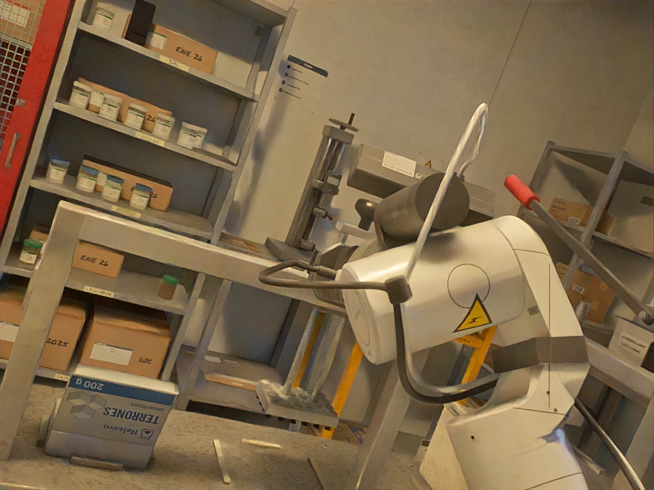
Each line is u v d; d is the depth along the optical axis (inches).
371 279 14.49
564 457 13.97
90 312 111.20
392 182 20.12
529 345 14.67
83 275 103.24
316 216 118.39
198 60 103.23
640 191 136.08
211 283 121.45
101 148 109.66
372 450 33.59
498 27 127.24
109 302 112.13
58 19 87.39
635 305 34.23
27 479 27.13
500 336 145.86
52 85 90.85
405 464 42.57
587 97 137.59
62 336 100.74
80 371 28.19
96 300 110.77
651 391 32.46
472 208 20.56
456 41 125.18
